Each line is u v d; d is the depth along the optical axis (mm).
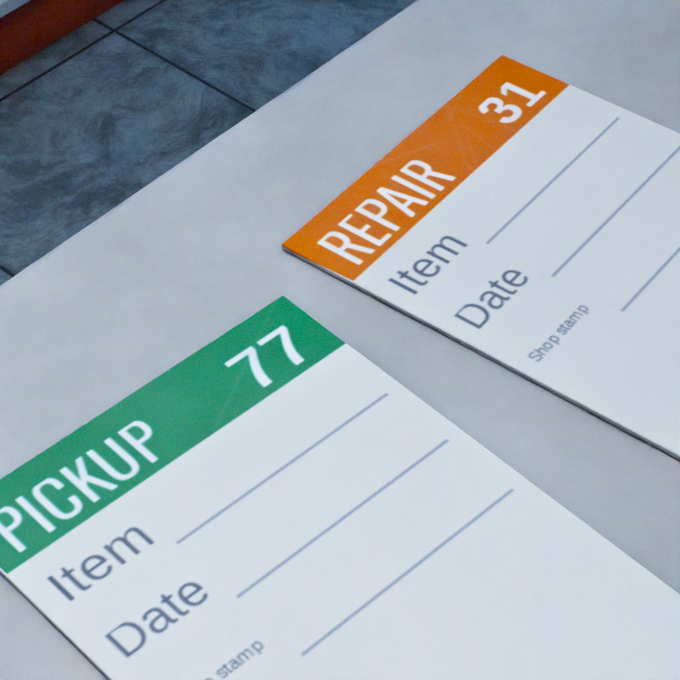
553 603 316
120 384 354
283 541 325
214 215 389
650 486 336
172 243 383
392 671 306
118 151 1822
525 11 441
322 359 357
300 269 377
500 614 314
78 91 1890
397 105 416
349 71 424
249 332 362
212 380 353
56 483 334
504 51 430
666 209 388
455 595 317
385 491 333
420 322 366
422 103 416
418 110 414
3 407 350
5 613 316
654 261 377
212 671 306
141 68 1918
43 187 1783
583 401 349
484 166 398
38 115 1862
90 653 308
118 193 1777
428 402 351
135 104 1875
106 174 1797
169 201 392
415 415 347
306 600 316
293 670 306
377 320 367
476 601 316
